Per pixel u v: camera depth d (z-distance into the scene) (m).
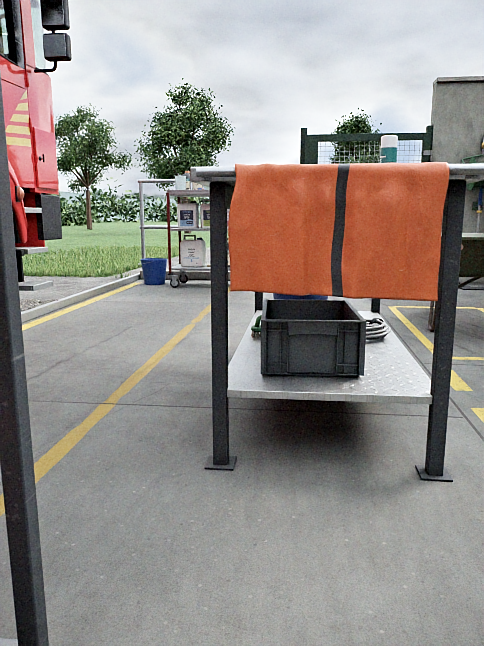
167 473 1.435
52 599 0.961
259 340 2.015
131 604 0.948
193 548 1.109
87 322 3.519
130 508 1.262
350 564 1.058
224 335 1.398
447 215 1.279
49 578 1.017
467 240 3.014
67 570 1.040
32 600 0.575
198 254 5.283
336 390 1.430
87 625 0.900
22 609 0.579
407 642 0.863
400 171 1.163
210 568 1.046
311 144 5.478
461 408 1.925
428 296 1.208
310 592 0.979
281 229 1.220
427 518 1.220
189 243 5.273
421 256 1.192
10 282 0.515
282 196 1.208
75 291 8.671
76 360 2.578
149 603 0.951
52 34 4.000
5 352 0.521
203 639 0.870
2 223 0.499
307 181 1.193
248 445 1.612
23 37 3.962
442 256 1.311
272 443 1.627
